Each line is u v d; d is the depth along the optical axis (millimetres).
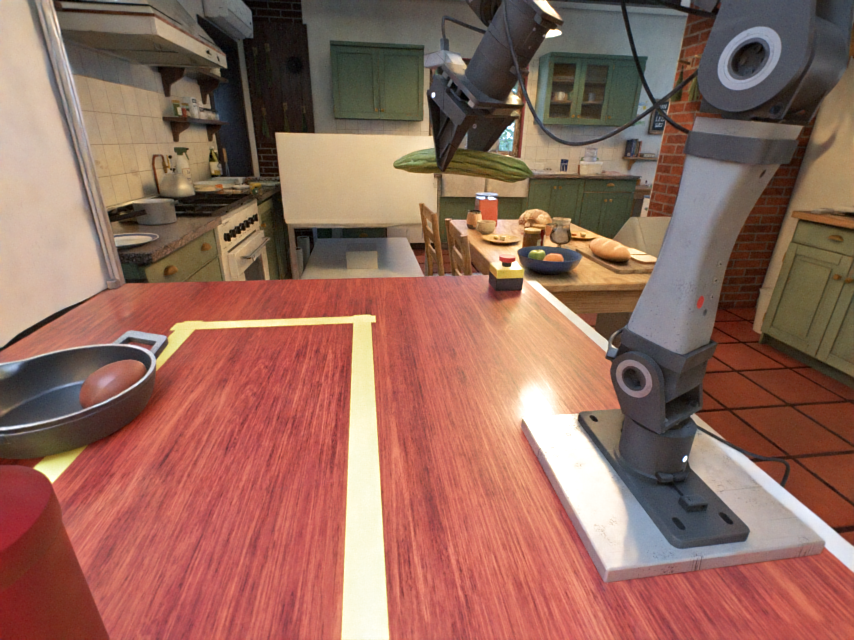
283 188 2985
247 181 3591
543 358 725
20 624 181
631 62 4963
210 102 3643
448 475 467
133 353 613
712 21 2761
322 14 4670
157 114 2714
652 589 352
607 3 4296
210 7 3559
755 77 288
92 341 750
